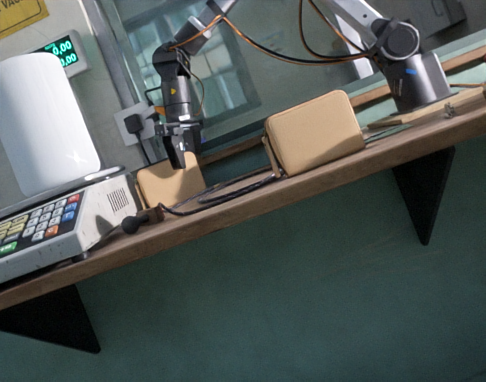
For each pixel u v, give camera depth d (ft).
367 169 1.793
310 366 3.230
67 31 3.091
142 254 1.969
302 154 2.031
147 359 3.427
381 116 3.038
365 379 3.174
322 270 3.170
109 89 3.335
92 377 3.511
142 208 3.024
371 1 12.605
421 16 9.231
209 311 3.323
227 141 3.216
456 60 2.853
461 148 2.971
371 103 3.042
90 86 3.357
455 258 3.023
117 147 3.355
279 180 2.112
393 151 1.773
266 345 3.272
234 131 3.203
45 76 2.584
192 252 3.314
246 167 3.208
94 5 3.378
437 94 2.503
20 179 2.583
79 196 2.304
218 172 3.242
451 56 2.943
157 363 3.417
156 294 3.381
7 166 3.510
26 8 3.381
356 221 3.110
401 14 10.925
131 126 3.214
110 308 3.448
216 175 3.246
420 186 2.563
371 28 2.484
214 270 3.296
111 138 3.358
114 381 3.484
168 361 3.401
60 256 2.050
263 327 3.266
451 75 2.951
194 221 1.926
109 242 2.347
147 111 3.002
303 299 3.206
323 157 2.034
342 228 3.129
